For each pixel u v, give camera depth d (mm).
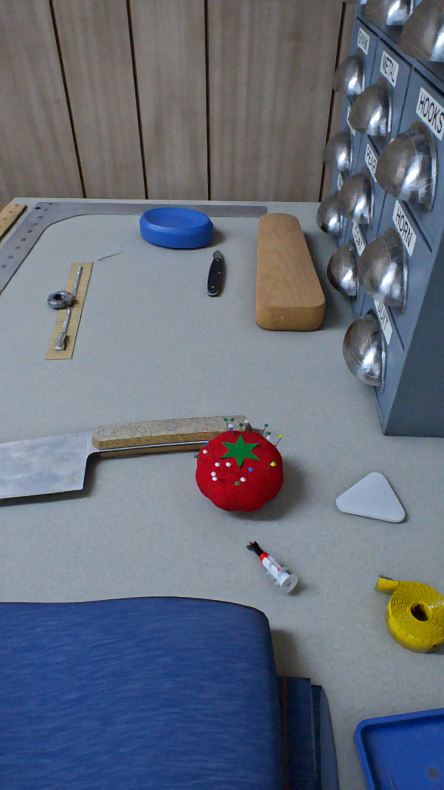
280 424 455
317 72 726
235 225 760
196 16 691
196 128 781
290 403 475
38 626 293
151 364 518
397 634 312
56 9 693
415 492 400
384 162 371
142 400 479
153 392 487
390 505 385
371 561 357
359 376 460
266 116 766
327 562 356
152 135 791
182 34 705
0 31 713
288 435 446
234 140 790
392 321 430
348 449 433
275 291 560
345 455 429
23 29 710
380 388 452
